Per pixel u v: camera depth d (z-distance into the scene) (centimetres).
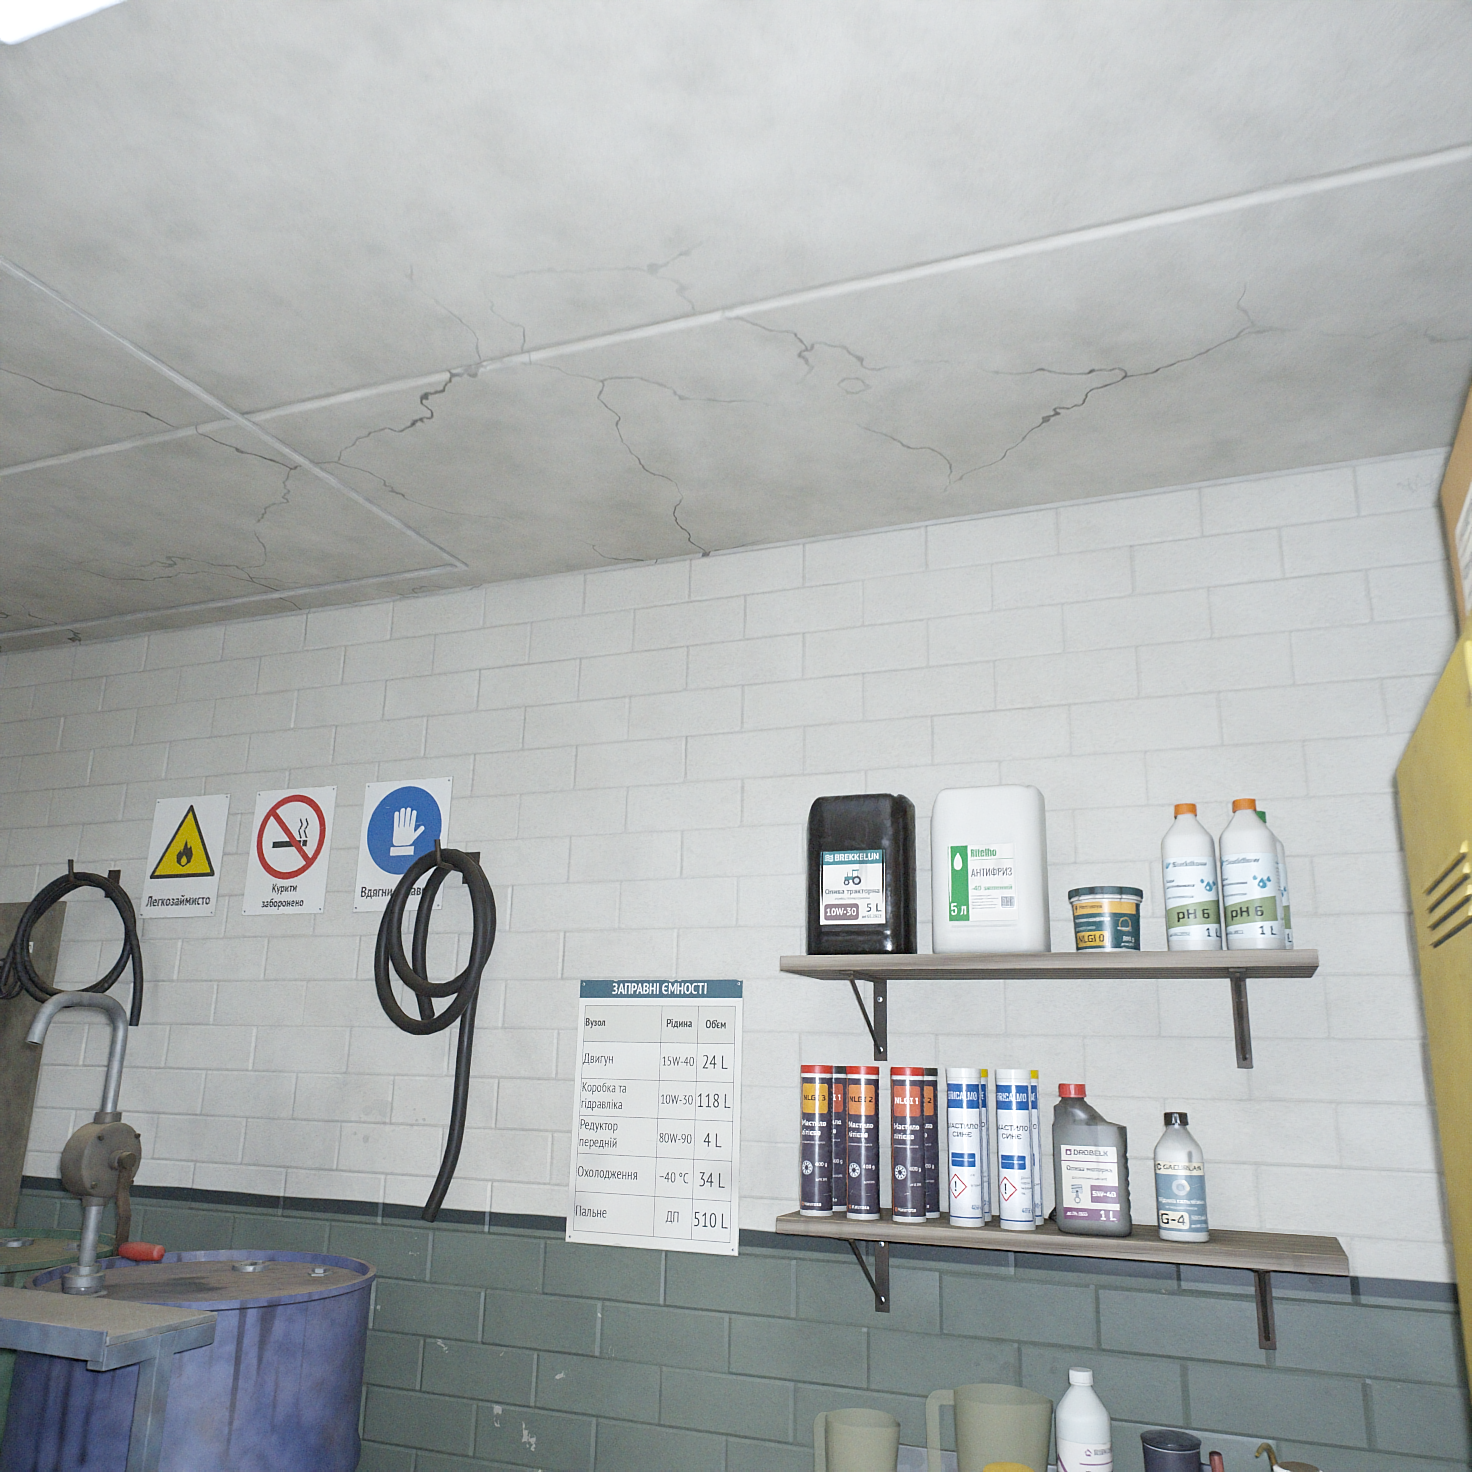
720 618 260.3
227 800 298.2
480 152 149.8
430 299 178.9
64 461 230.4
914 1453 204.0
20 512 252.4
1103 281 171.0
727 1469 216.5
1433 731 103.1
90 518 254.4
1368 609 212.7
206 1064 281.3
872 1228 193.8
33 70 138.9
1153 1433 184.0
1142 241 162.7
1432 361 188.1
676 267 170.4
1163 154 147.5
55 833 318.1
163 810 305.2
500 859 265.7
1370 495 217.3
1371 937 199.9
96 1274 206.3
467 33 132.5
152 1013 291.0
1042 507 240.0
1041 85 137.7
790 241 164.5
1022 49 132.9
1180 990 208.6
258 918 286.3
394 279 174.5
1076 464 222.3
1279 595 218.8
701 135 146.2
